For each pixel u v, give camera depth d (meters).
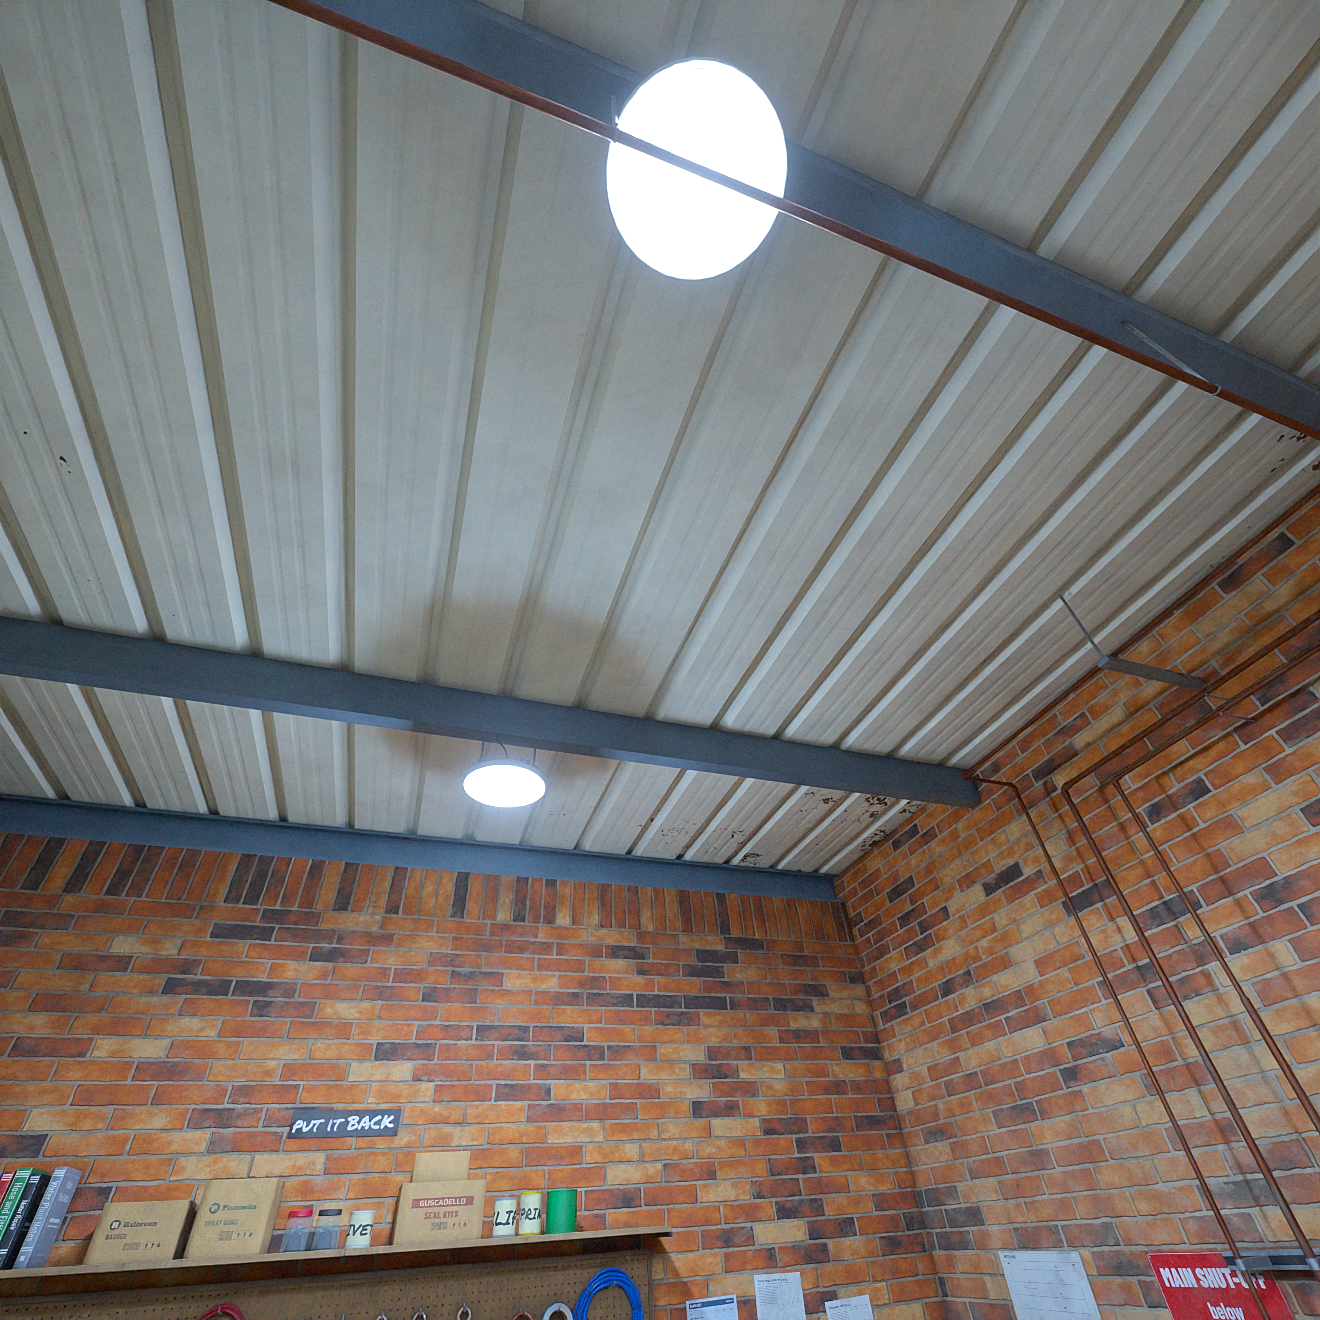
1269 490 2.074
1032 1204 2.523
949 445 1.873
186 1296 2.111
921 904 3.385
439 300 1.505
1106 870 2.328
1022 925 2.794
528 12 1.173
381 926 3.056
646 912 3.536
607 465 1.853
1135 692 2.504
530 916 3.316
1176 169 1.397
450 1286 2.333
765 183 1.062
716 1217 2.750
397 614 2.231
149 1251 2.024
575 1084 2.899
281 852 3.183
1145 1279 2.111
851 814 3.528
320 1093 2.585
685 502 1.963
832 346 1.640
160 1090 2.434
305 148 1.282
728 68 0.956
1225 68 1.273
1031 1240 2.500
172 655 2.236
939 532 2.149
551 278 1.485
